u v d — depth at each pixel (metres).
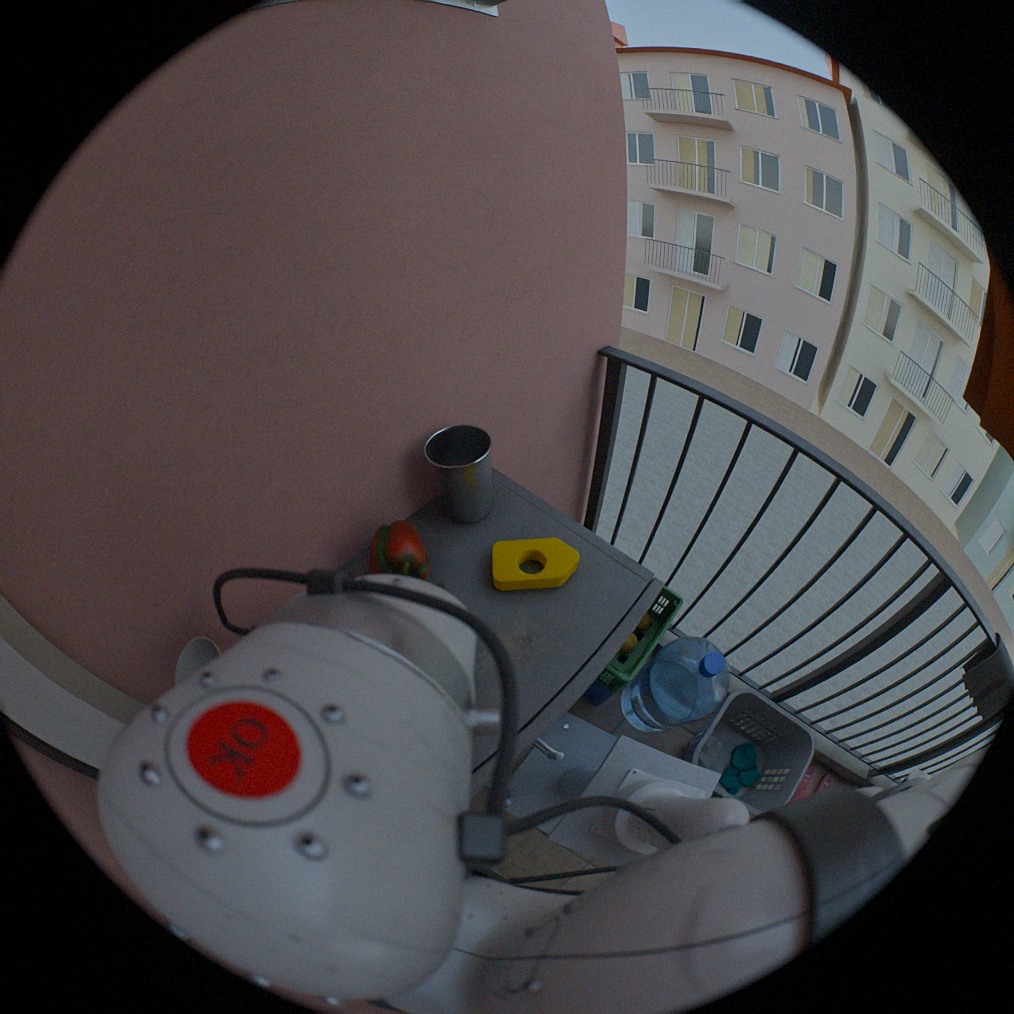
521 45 0.137
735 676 0.881
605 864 0.594
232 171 0.117
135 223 0.073
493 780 0.050
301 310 0.261
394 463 0.455
